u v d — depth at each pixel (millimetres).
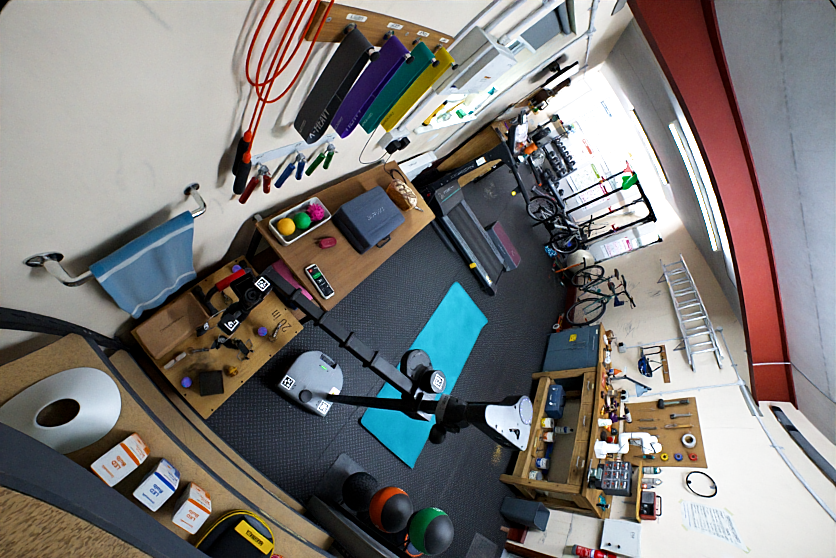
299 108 538
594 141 5478
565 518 2101
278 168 728
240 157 500
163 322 725
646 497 1696
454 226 2910
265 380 1454
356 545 928
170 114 295
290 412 1488
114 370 463
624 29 1689
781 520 1249
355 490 1314
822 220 808
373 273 2197
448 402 598
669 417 2157
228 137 452
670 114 1924
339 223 1057
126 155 285
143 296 550
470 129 2478
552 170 6403
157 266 510
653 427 2199
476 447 2363
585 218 6649
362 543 924
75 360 409
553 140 5742
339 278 1018
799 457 1363
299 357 1478
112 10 168
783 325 1294
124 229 406
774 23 693
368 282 2139
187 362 796
